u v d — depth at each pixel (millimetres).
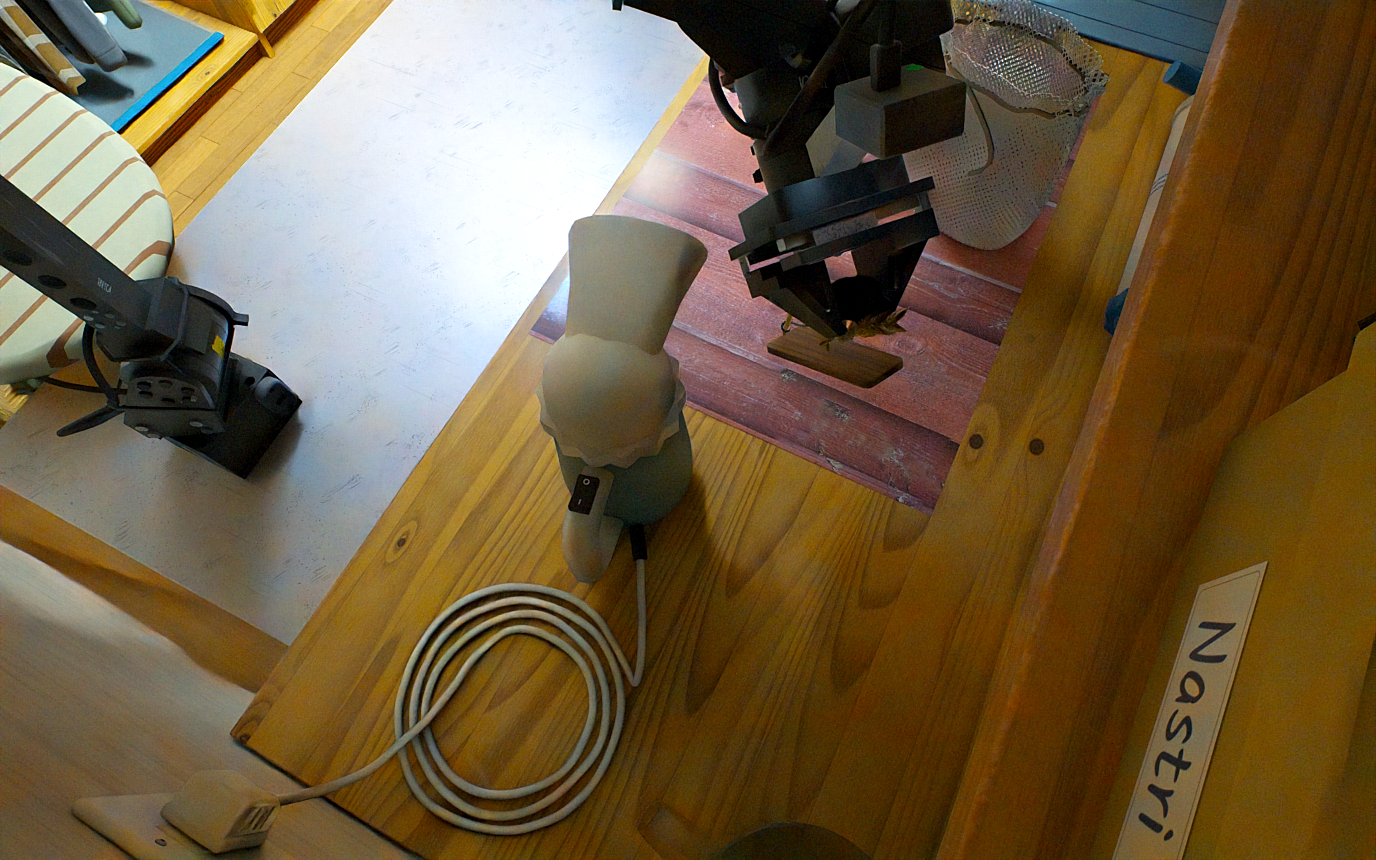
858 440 623
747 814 515
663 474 533
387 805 523
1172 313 251
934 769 523
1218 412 236
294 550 714
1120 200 717
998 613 565
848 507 601
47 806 322
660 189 735
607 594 578
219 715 594
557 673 556
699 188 735
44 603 633
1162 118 757
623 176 745
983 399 636
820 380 647
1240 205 268
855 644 558
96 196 766
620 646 562
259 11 1968
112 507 736
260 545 717
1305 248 260
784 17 359
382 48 985
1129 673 205
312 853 428
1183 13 807
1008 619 563
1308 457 183
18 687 429
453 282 833
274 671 562
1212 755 161
